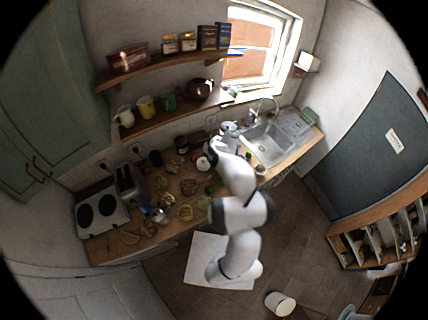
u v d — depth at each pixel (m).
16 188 0.170
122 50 0.306
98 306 0.313
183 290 1.124
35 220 0.270
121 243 0.672
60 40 0.095
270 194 1.841
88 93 0.298
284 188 1.892
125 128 0.599
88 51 0.295
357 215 1.030
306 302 0.879
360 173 0.970
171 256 1.361
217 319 0.892
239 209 0.376
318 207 1.705
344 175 1.206
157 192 0.886
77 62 0.209
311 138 1.240
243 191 0.412
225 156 0.541
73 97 0.230
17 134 0.121
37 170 0.246
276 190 1.875
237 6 0.494
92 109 0.318
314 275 1.117
